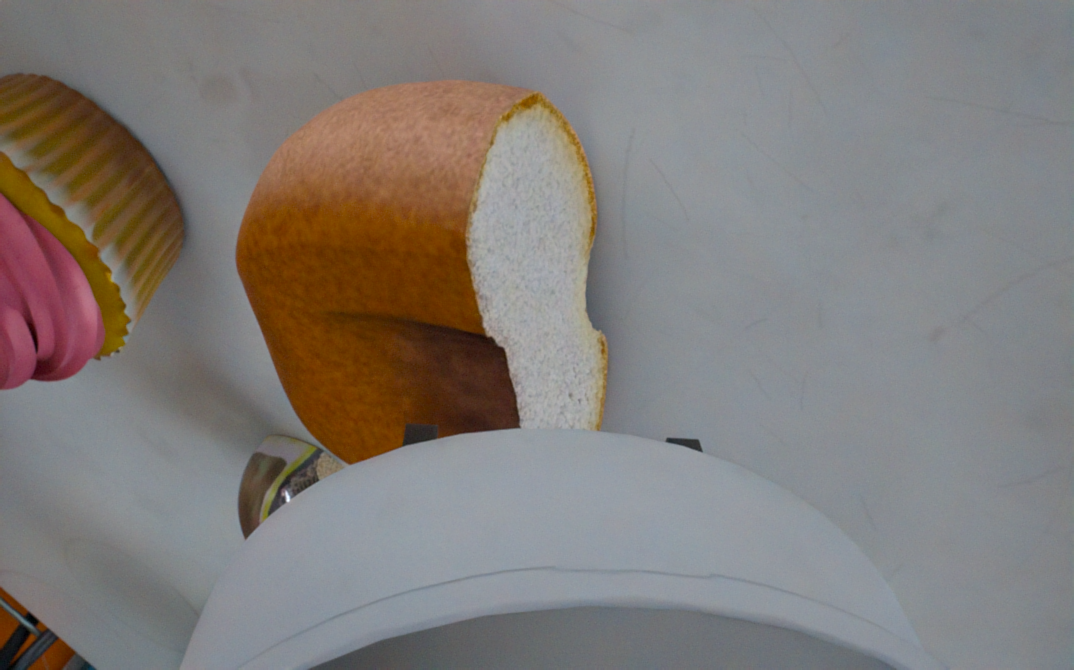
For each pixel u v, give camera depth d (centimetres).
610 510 11.4
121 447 39.0
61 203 25.8
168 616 47.0
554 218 21.3
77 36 26.4
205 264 30.0
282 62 24.2
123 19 25.4
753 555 11.2
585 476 11.9
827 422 24.0
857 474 24.6
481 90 19.6
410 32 22.2
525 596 7.9
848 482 24.8
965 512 23.9
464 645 7.5
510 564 10.5
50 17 26.4
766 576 11.0
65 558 47.8
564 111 21.8
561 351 22.7
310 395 23.0
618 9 19.9
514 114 19.2
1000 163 18.6
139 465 39.3
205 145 27.0
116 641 51.6
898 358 22.1
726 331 23.6
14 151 25.6
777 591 8.3
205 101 26.0
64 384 37.8
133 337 34.0
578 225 22.3
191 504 39.4
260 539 12.6
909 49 18.0
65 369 28.0
